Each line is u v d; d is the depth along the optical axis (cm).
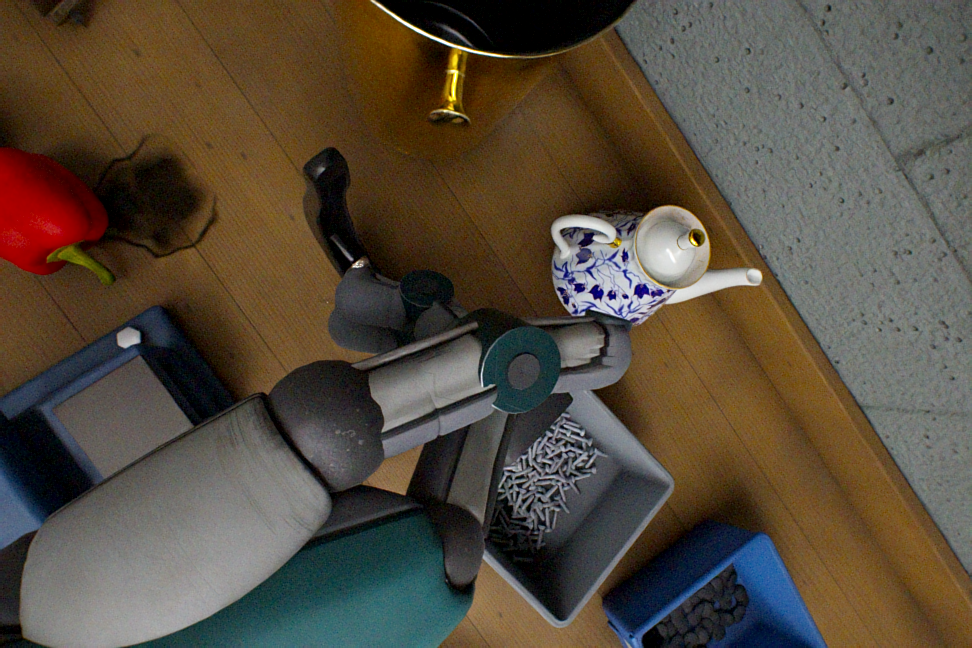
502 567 41.0
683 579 46.6
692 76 45.4
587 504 50.6
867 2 32.3
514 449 32.4
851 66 35.0
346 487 8.8
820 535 57.2
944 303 39.3
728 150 46.9
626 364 11.0
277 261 46.1
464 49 27.1
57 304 41.7
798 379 53.5
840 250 43.7
